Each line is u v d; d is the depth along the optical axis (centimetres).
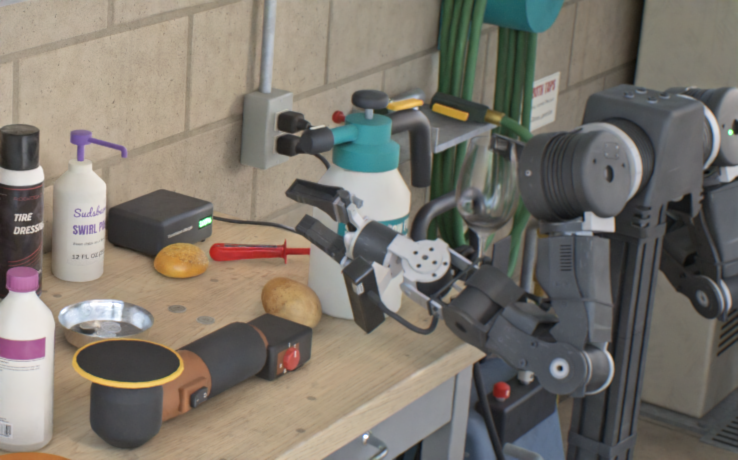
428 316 230.9
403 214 226.5
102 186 237.6
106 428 189.9
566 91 381.1
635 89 212.9
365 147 224.4
